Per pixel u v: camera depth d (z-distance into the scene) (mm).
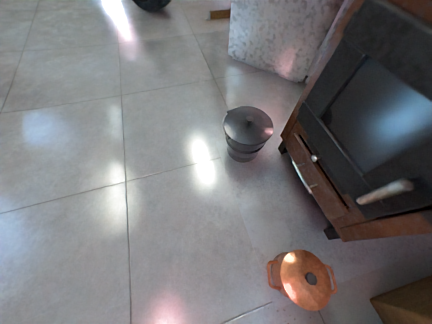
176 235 718
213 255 686
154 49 1370
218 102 1100
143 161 882
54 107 1045
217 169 870
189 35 1485
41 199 780
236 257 684
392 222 441
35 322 591
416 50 312
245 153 786
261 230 733
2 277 647
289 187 830
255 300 621
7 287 634
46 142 924
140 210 764
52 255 678
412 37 313
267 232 729
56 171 845
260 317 600
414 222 399
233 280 648
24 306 610
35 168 851
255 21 1039
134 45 1389
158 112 1047
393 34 335
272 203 790
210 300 618
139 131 974
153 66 1265
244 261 678
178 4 1761
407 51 322
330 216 616
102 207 766
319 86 516
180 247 697
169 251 689
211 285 639
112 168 859
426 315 480
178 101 1096
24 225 728
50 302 614
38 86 1126
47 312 602
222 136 970
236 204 786
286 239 718
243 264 673
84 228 724
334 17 856
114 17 1591
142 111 1048
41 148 906
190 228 732
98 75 1199
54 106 1049
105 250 687
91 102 1074
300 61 1070
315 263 557
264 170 871
